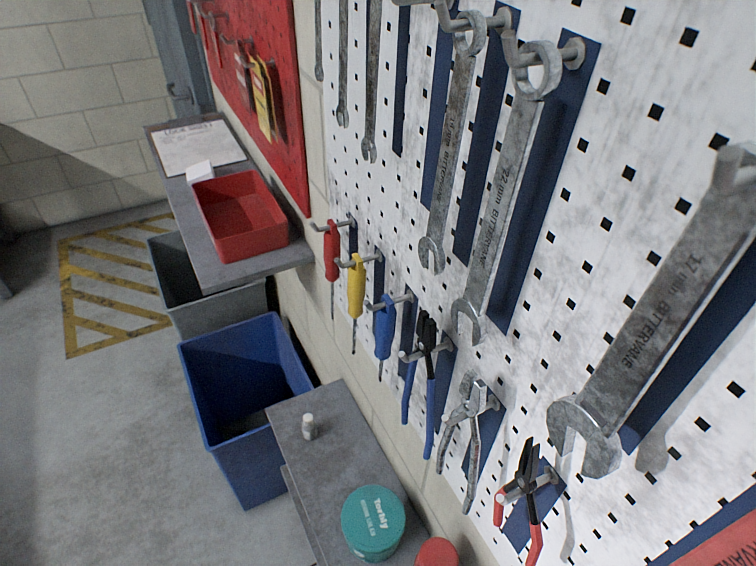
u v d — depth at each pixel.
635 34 0.262
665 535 0.358
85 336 2.200
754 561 0.244
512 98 0.360
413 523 0.959
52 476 1.739
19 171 2.518
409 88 0.485
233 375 1.748
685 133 0.254
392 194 0.596
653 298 0.252
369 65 0.473
